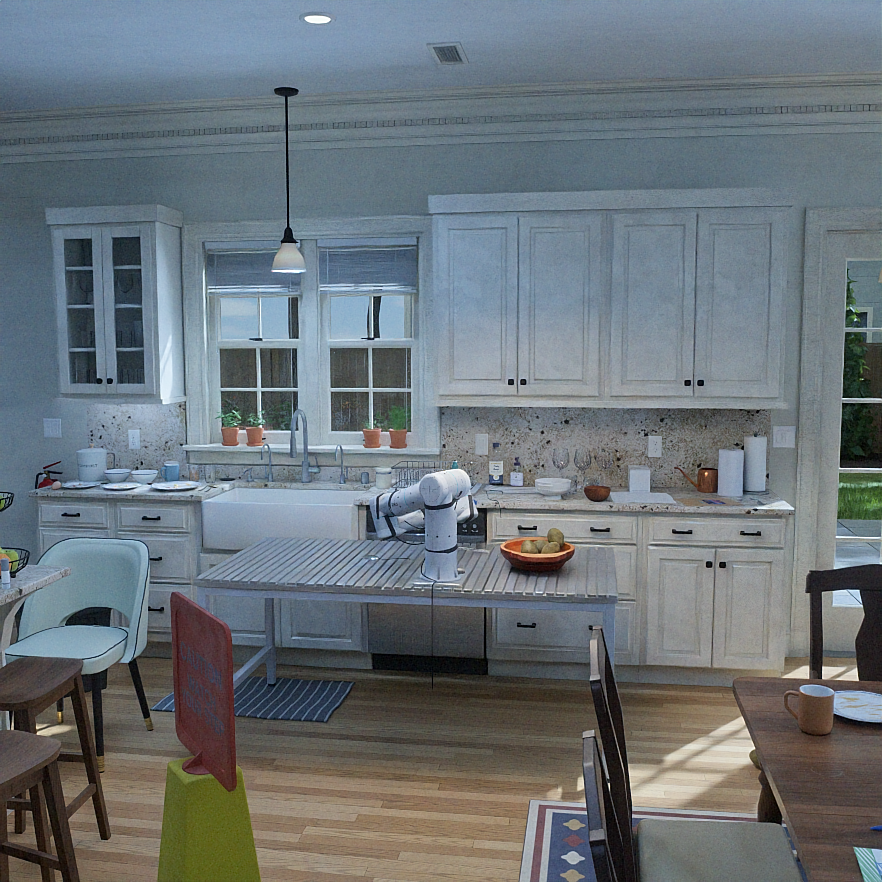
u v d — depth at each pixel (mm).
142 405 5548
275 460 5459
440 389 4935
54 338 5614
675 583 4574
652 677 4735
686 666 4610
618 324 4757
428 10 3704
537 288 4803
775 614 4513
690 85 4747
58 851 2502
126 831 3292
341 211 5262
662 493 4878
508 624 4724
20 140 5456
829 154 4832
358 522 4809
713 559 4533
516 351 4855
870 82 4651
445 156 5140
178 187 5395
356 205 5245
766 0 3575
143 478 5278
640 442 5120
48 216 5175
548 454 5205
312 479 5432
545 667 4816
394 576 3863
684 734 4112
